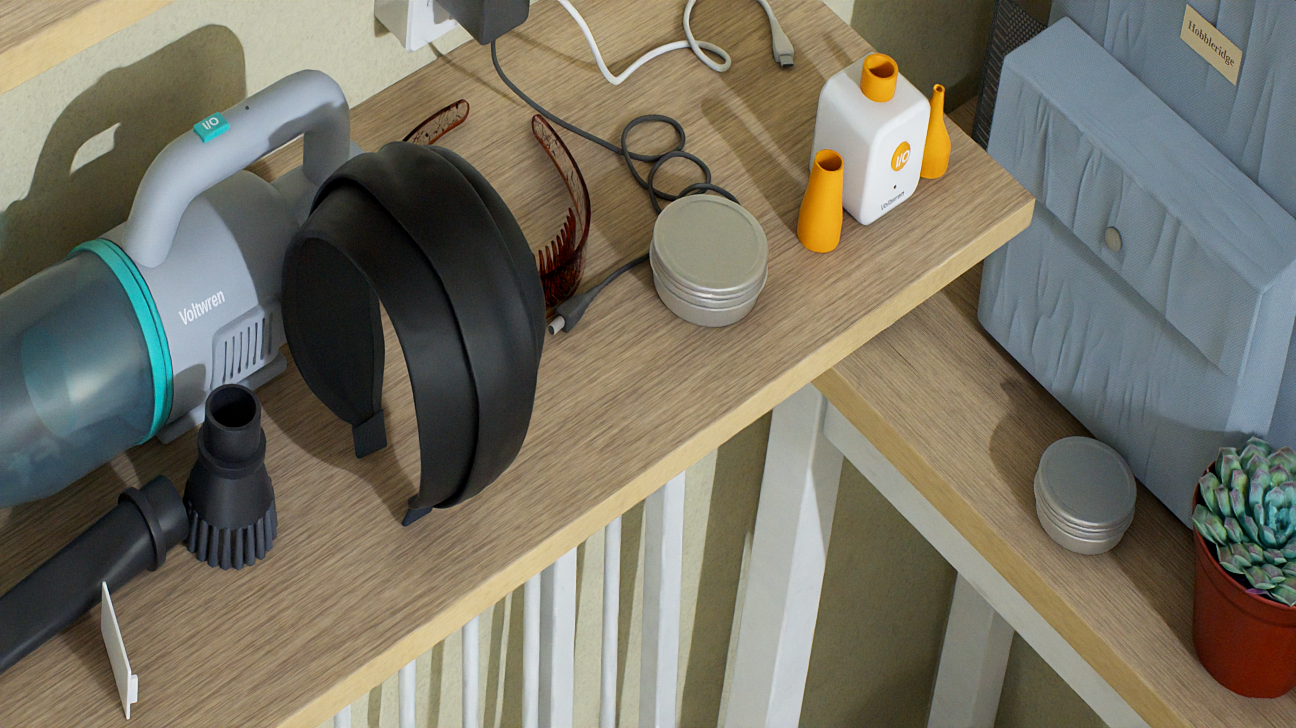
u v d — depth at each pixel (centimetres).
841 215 200.6
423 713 242.6
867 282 199.6
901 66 249.0
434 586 181.1
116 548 177.1
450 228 174.4
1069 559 223.3
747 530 263.6
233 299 183.3
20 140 187.2
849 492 272.6
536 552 183.8
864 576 281.1
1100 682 226.6
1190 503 223.4
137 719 173.4
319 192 180.2
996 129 226.9
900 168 201.7
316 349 184.8
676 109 208.5
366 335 186.7
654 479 189.0
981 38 255.4
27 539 180.9
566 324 194.2
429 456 175.1
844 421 241.1
